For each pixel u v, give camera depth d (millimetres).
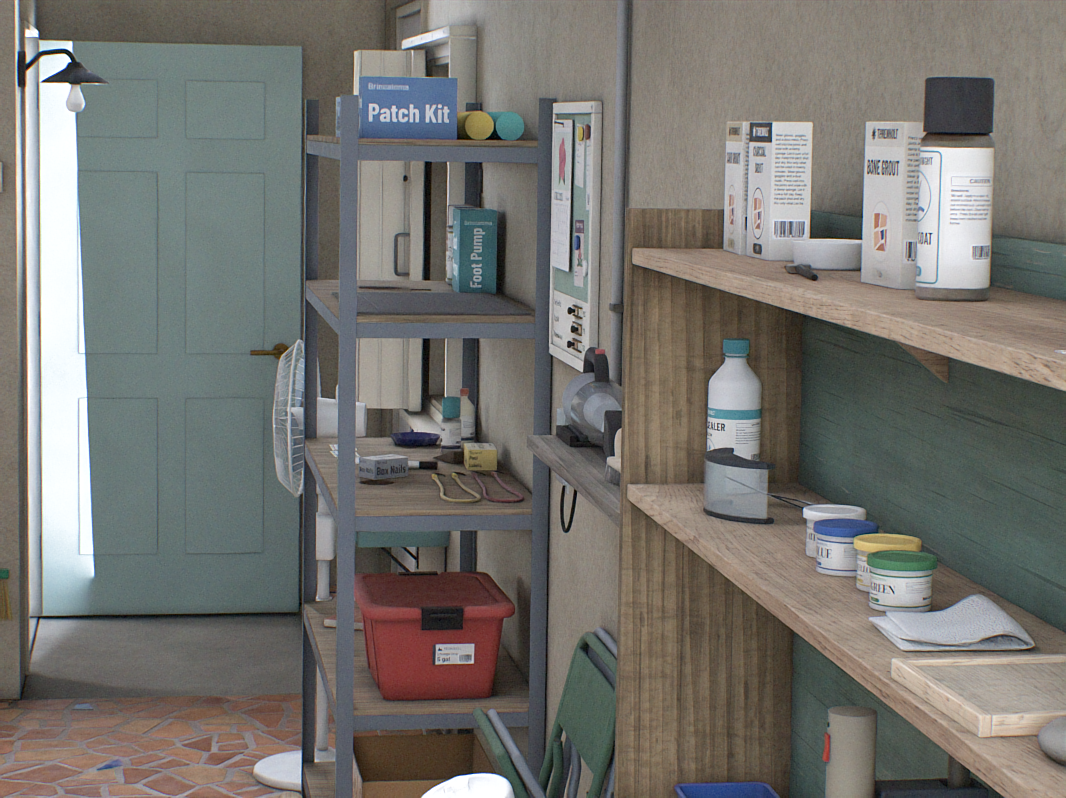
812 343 3073
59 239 8547
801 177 2813
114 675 7830
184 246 8617
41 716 7275
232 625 8639
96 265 8573
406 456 6000
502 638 5920
